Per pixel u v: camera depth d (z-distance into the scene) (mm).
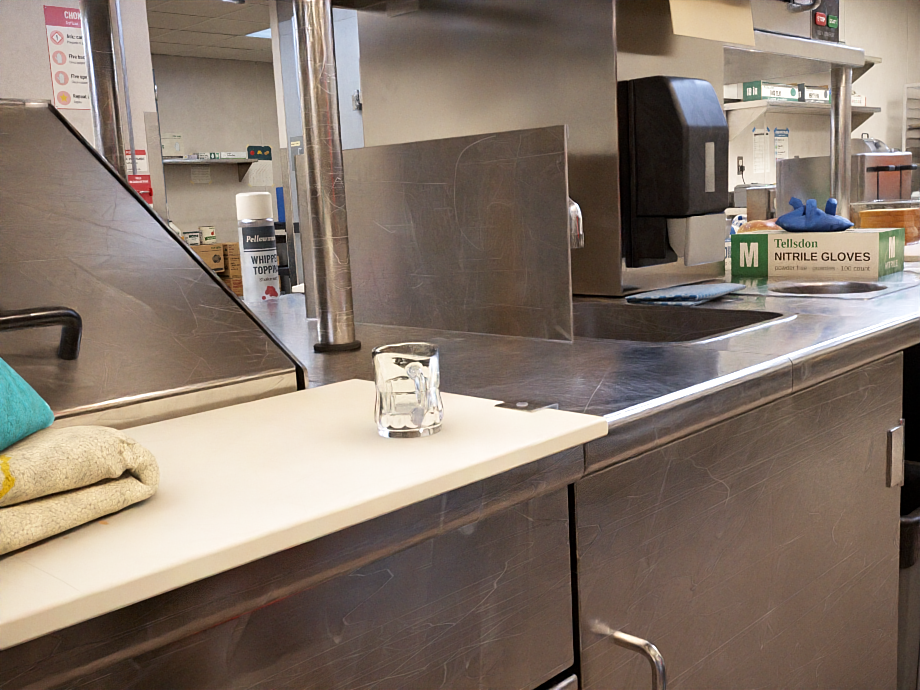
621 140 1361
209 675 467
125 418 669
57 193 876
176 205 9529
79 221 847
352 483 501
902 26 7694
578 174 1412
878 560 1086
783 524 907
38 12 3741
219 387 721
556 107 1422
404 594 557
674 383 774
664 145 1325
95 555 415
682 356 894
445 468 520
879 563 1089
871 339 991
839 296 1261
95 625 411
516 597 630
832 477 979
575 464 646
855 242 1500
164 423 667
